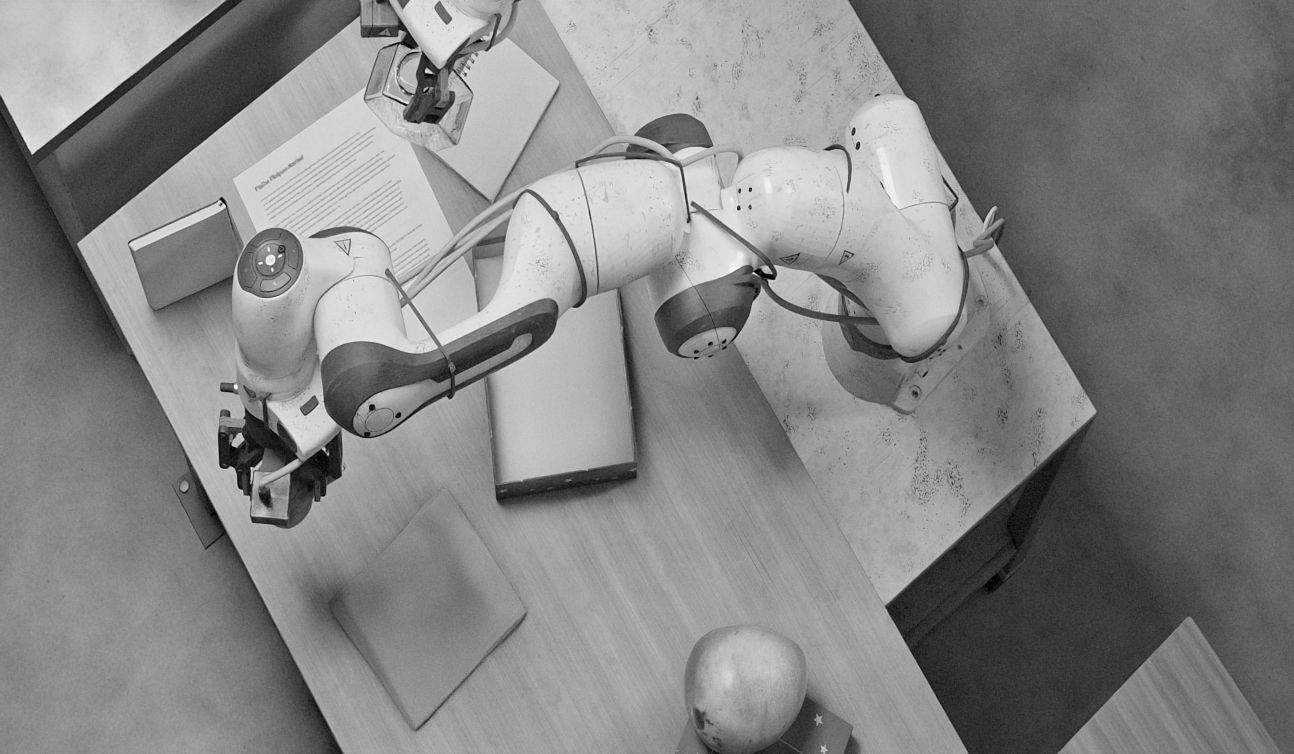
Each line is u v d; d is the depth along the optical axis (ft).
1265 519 14.337
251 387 9.935
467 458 11.256
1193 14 14.964
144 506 14.128
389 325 9.720
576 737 11.013
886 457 11.935
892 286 10.723
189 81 12.330
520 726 11.015
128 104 12.091
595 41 12.321
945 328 10.805
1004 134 14.766
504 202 10.302
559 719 11.027
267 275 9.628
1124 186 14.725
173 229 10.811
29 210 14.463
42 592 14.007
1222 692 11.400
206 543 14.076
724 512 11.246
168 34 11.554
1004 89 14.824
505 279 9.836
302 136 11.543
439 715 11.013
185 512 14.129
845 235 10.455
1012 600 14.188
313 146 11.535
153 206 11.450
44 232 14.439
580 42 12.317
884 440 11.952
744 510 11.251
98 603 14.005
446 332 9.747
